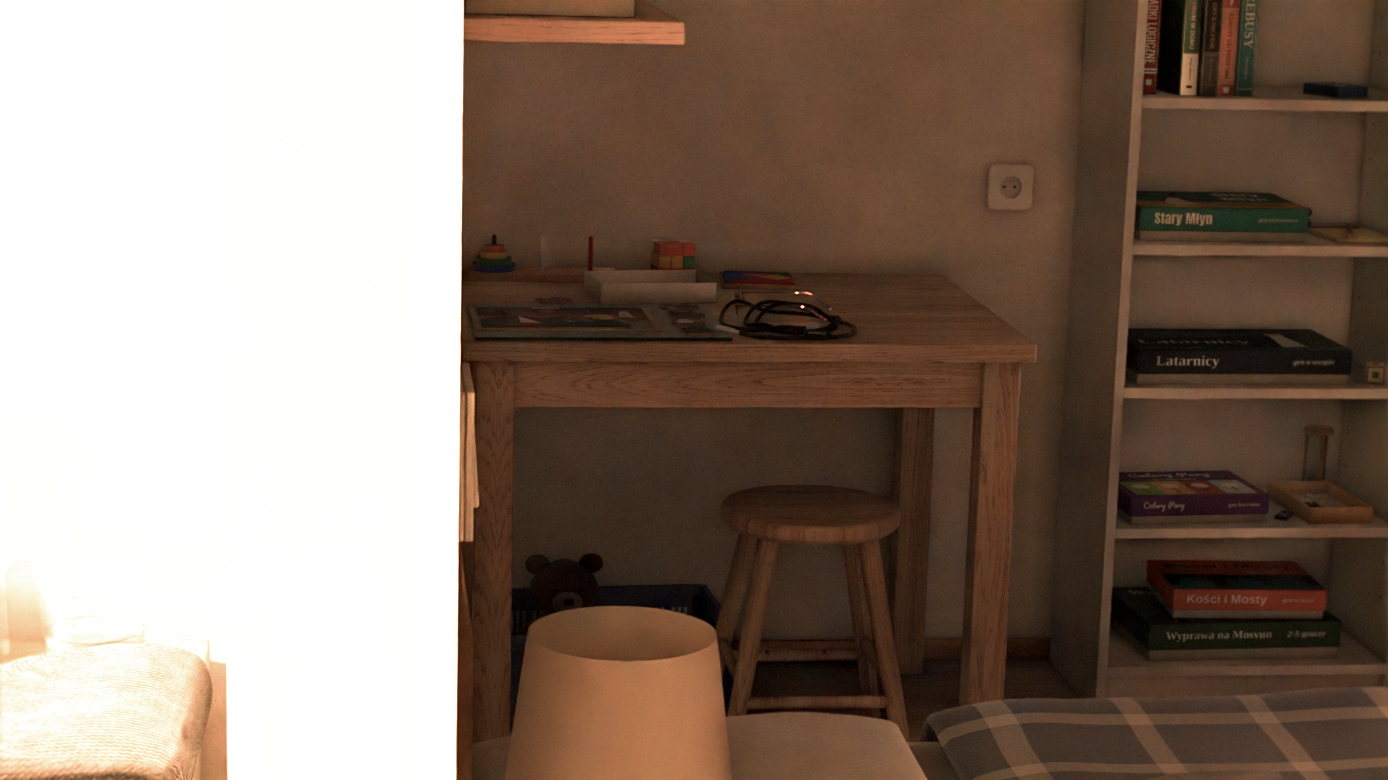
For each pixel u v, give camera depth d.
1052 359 4.877
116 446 2.060
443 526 1.376
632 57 4.667
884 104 4.741
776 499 4.299
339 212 1.336
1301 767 2.939
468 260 4.705
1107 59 4.594
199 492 2.076
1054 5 4.742
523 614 4.850
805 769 2.557
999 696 4.250
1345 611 4.910
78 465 2.060
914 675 4.859
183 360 2.053
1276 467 4.934
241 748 1.387
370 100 1.327
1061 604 4.887
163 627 2.094
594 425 4.795
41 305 2.031
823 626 4.927
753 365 4.108
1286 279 4.861
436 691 1.394
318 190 1.333
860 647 4.436
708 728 1.955
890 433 4.867
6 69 1.992
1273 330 4.805
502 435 4.061
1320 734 3.047
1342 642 4.841
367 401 1.358
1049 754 2.948
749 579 4.891
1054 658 4.936
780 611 4.911
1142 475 4.792
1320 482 4.876
